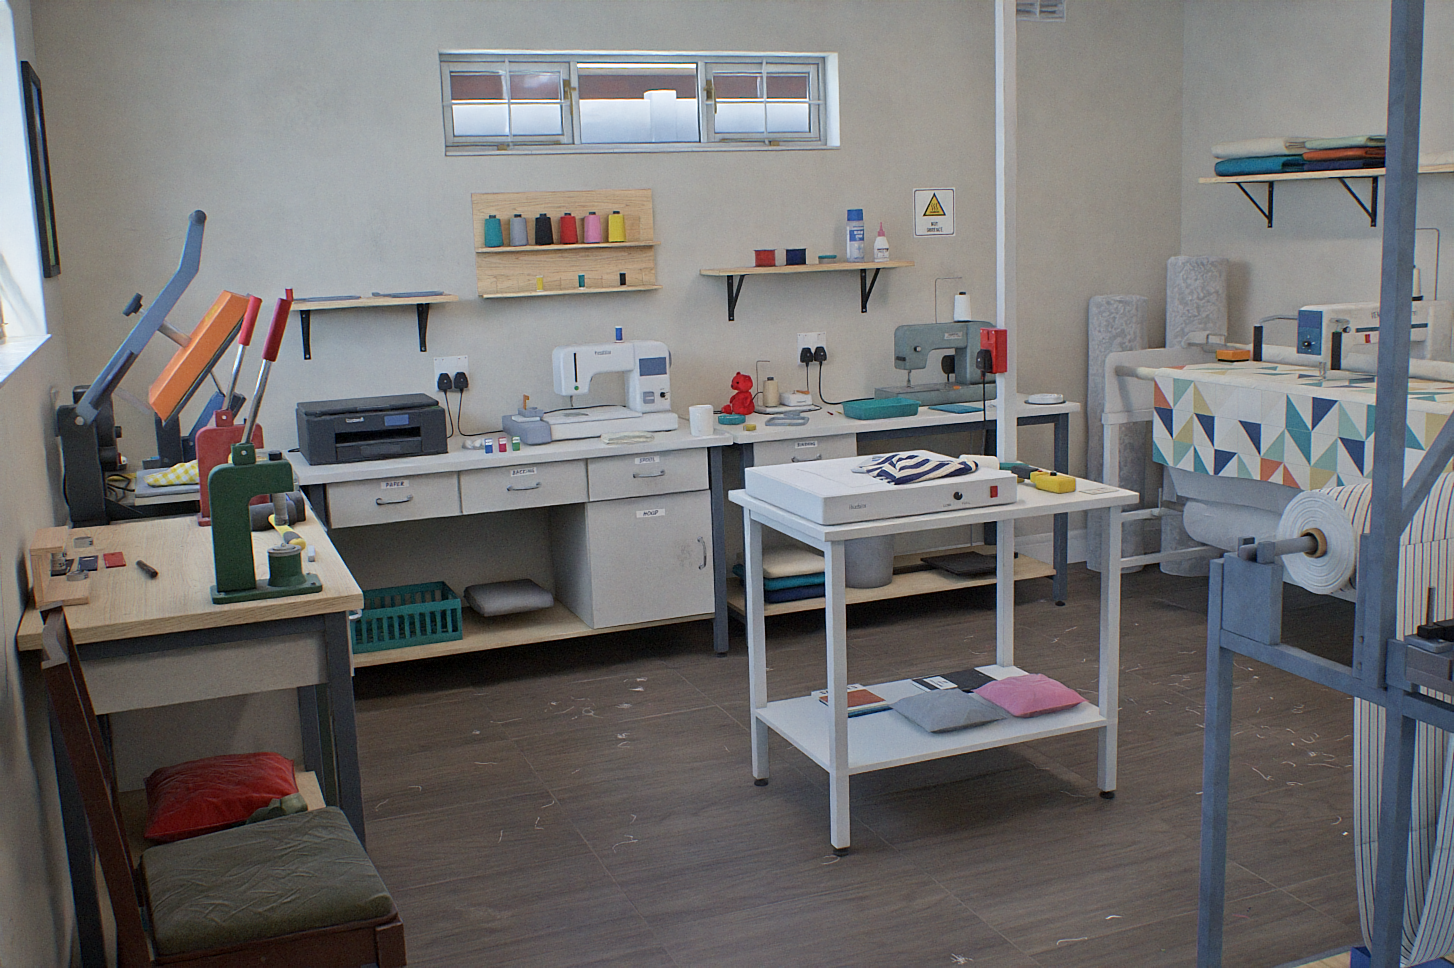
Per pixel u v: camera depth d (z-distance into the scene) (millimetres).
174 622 2502
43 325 3834
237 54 4659
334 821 2512
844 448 5053
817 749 3514
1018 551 6076
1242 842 3407
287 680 2662
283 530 3066
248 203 4745
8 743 2191
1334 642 4931
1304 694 4419
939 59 5597
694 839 3542
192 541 3115
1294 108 5465
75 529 3292
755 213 5415
